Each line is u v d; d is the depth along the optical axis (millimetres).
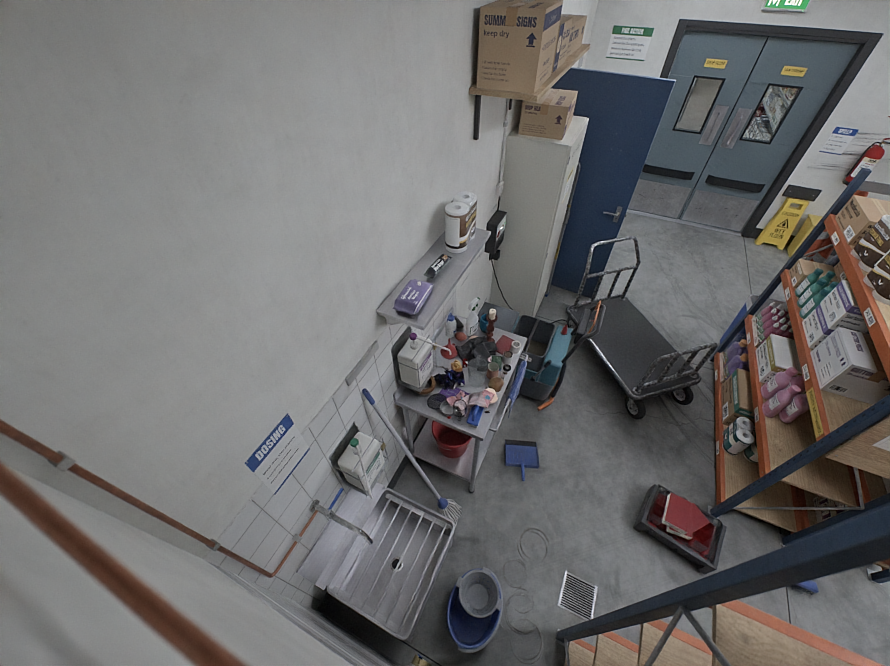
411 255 1773
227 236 862
